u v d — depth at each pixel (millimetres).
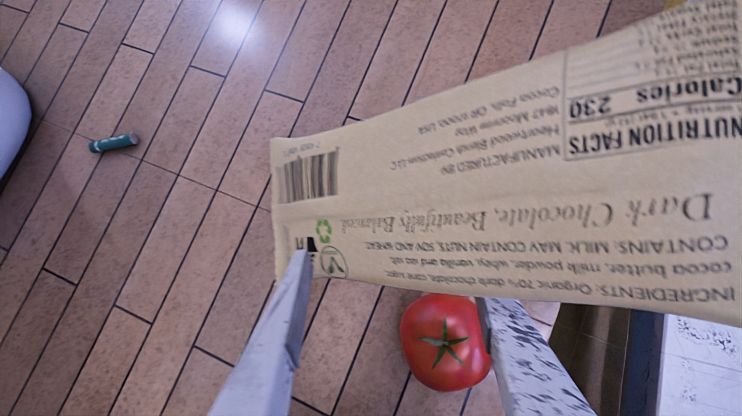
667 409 247
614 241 83
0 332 379
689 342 253
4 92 395
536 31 347
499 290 104
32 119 426
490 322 111
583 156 87
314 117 368
